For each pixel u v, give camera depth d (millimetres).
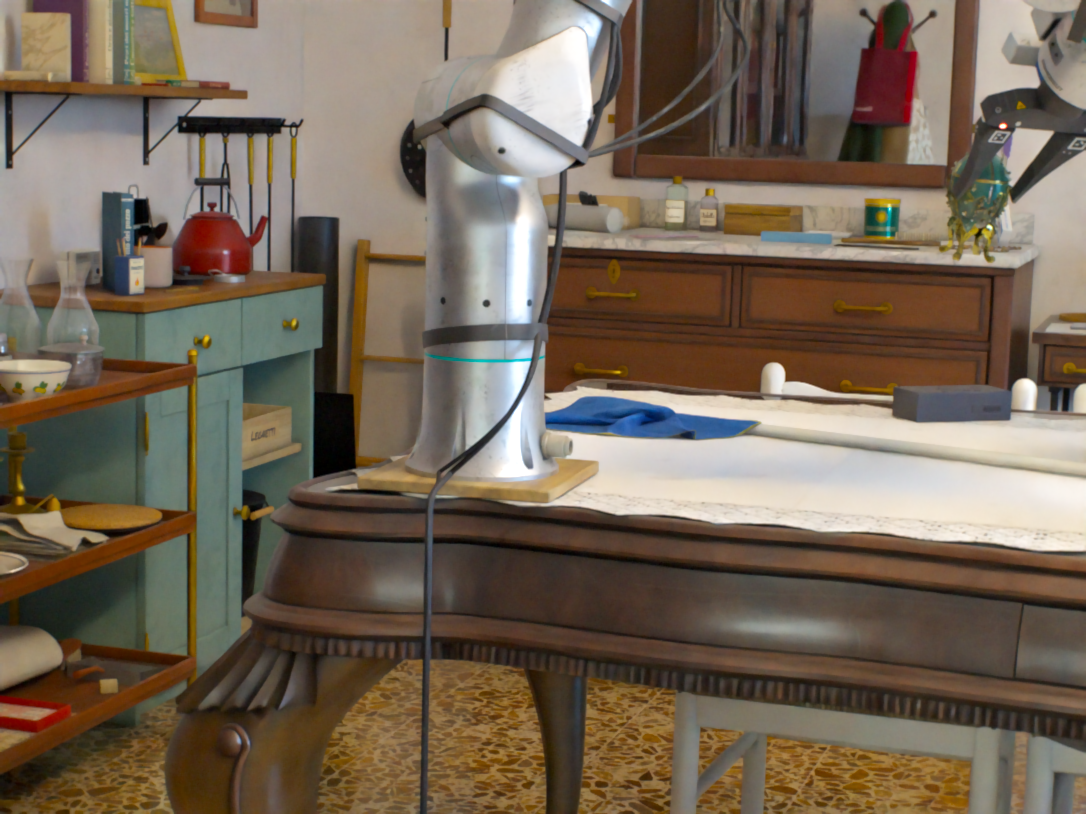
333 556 2064
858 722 2709
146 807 3528
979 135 2175
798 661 1930
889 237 4758
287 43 5213
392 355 5339
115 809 3513
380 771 3755
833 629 1929
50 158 4210
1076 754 2612
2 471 4007
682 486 2178
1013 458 2345
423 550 2061
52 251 4242
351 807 3556
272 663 2092
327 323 5258
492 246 2070
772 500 2111
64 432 3953
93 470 3944
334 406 4654
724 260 4501
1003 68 4774
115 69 4120
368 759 3823
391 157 5272
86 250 4148
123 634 3968
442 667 4474
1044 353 4401
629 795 3660
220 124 4840
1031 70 4755
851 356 4453
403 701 4207
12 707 3486
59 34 3970
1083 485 2253
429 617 2028
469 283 2077
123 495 3930
